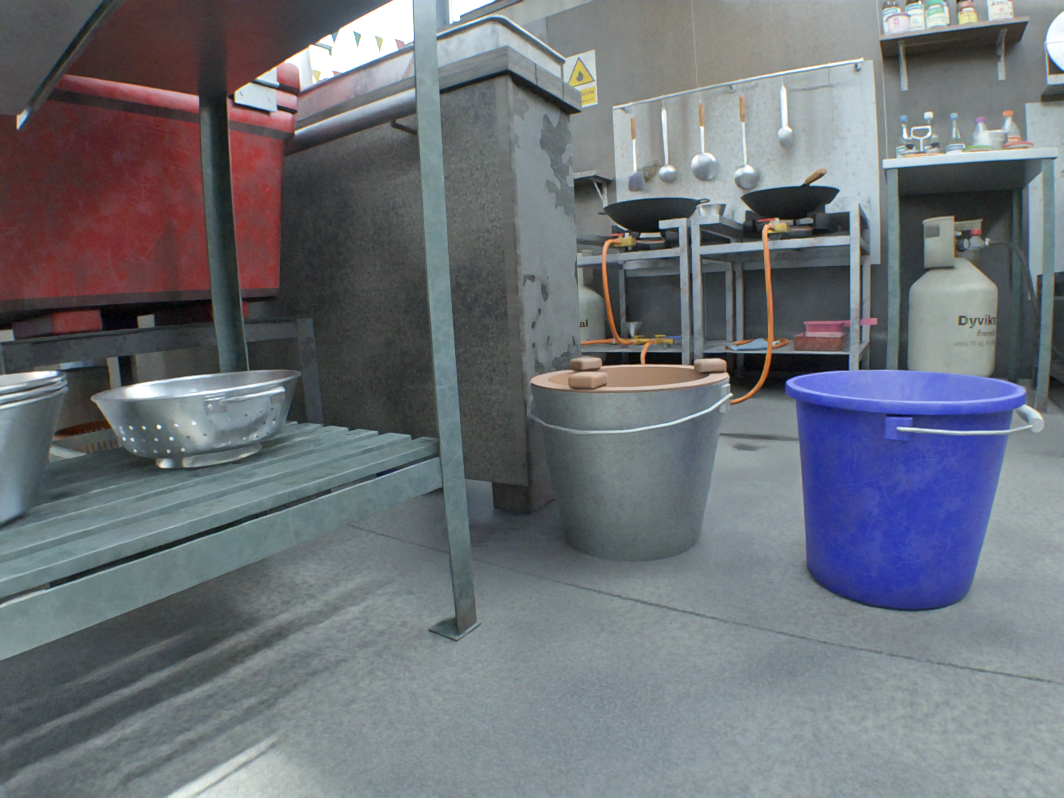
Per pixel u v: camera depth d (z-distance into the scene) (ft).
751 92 8.398
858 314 6.216
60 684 1.864
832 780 1.393
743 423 5.841
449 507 2.170
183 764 1.527
